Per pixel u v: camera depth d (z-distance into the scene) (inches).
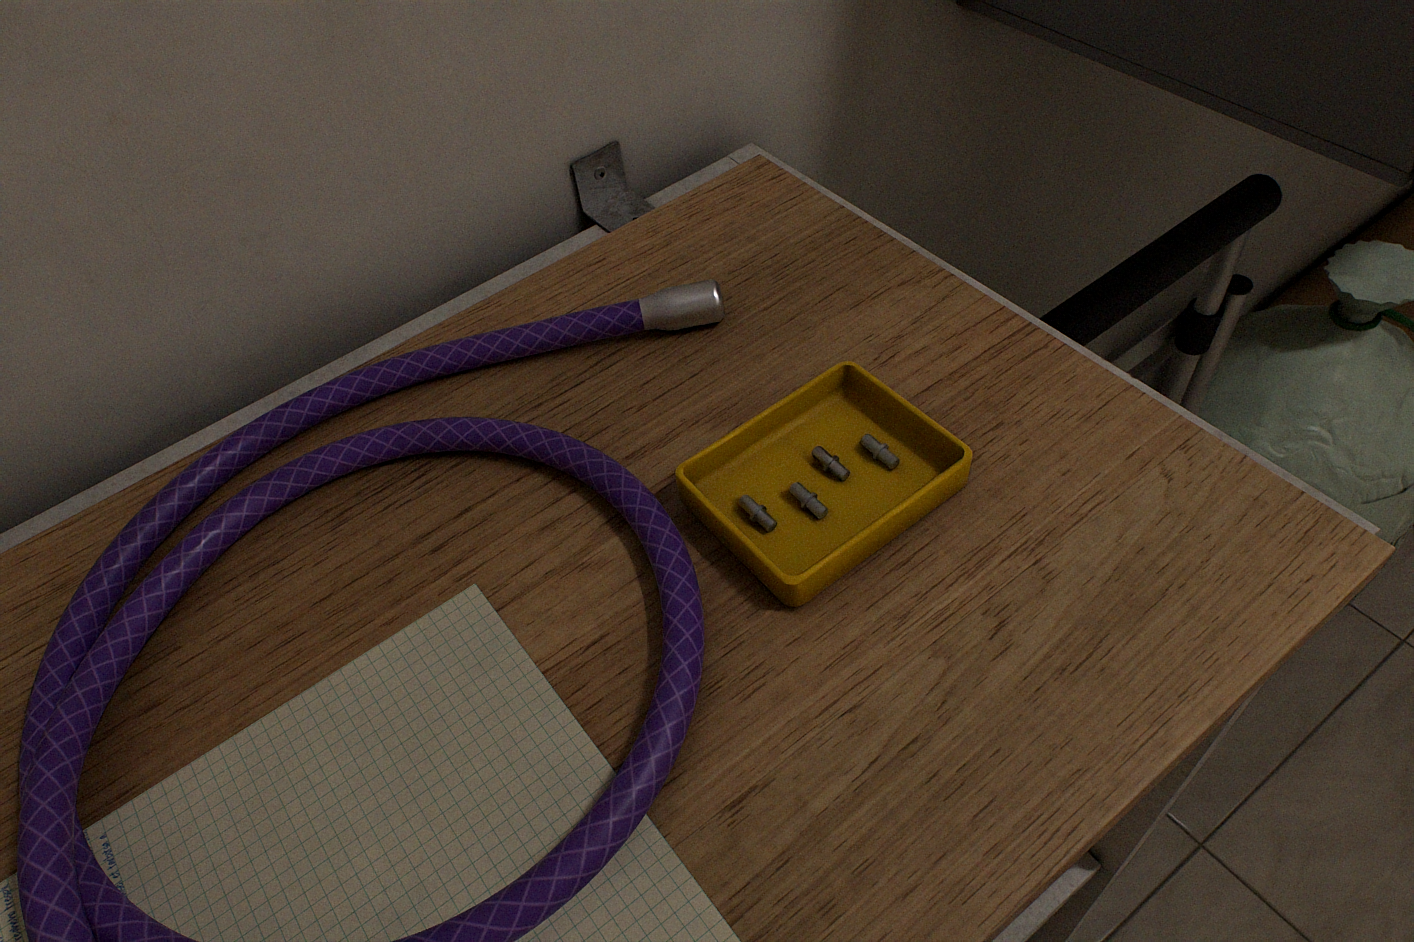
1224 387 39.02
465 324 17.92
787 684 12.66
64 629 13.74
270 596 14.43
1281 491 13.75
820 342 16.65
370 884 11.56
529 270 19.90
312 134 16.59
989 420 15.15
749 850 11.36
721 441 14.51
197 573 14.54
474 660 13.36
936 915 10.70
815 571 12.91
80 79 14.11
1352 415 36.60
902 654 12.76
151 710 13.40
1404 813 42.60
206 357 17.82
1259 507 13.62
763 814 11.61
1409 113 17.31
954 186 28.97
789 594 13.03
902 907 10.79
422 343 17.71
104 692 12.99
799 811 11.59
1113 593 13.00
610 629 13.46
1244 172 41.34
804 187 19.54
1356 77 17.70
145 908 11.66
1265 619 12.53
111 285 16.07
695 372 16.50
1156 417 14.84
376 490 15.55
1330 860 41.71
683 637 12.62
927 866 11.04
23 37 13.43
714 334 17.06
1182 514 13.68
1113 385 15.34
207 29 14.71
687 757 12.17
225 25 14.83
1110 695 12.10
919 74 25.07
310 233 17.62
